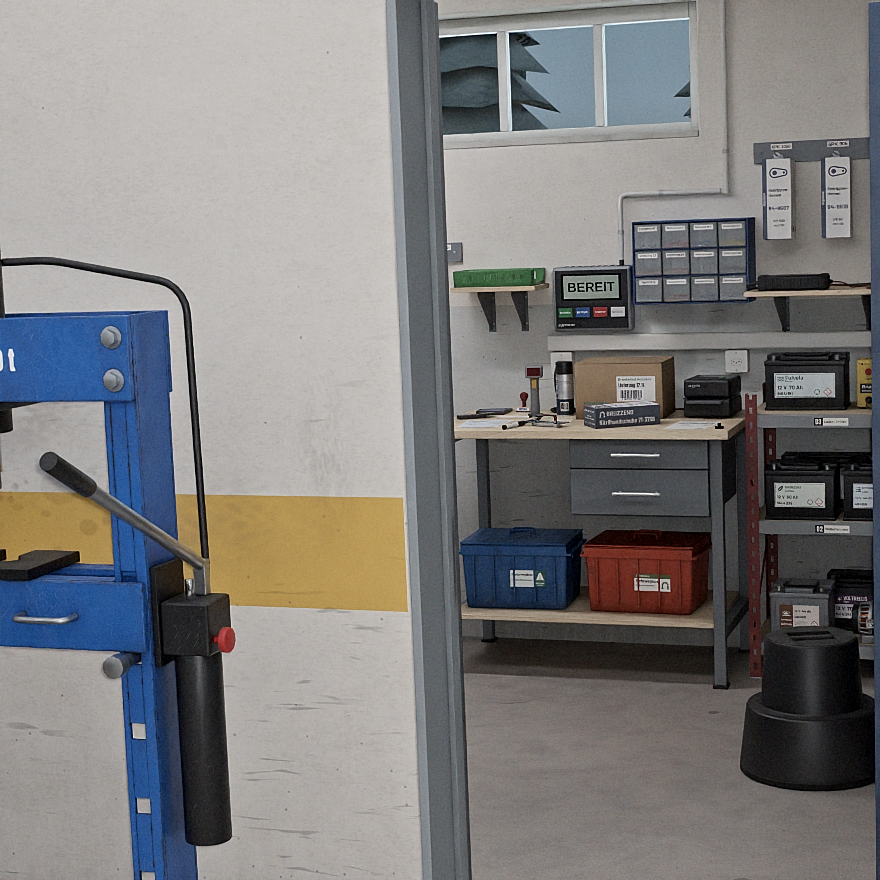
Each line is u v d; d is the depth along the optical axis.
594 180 6.716
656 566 6.344
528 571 6.507
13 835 3.616
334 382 3.259
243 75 3.236
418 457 3.243
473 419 6.659
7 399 3.017
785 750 5.127
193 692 3.017
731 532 6.727
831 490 6.186
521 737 5.735
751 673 6.331
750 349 6.612
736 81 6.499
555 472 6.917
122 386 2.942
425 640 3.283
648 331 6.726
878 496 4.263
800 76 6.424
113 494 2.991
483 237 6.885
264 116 3.233
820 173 6.447
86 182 3.367
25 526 3.510
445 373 3.345
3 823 3.620
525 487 6.965
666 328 6.703
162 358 3.041
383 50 3.145
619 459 6.206
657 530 6.500
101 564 3.164
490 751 5.600
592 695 6.192
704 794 5.115
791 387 6.279
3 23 3.378
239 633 3.390
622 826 4.879
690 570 6.305
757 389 6.624
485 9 6.763
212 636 3.000
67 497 3.471
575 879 4.509
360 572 3.292
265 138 3.238
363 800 3.353
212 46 3.248
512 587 6.536
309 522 3.312
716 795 5.102
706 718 5.863
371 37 3.148
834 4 6.353
